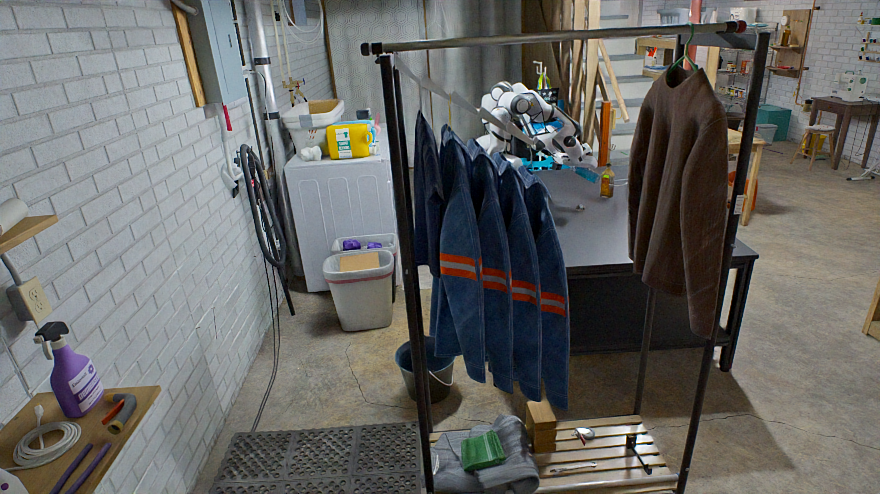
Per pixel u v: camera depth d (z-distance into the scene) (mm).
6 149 1311
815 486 1970
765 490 1977
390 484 2133
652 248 1570
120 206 1820
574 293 3058
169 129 2211
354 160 3381
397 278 3723
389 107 1207
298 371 2911
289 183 3396
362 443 2360
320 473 2207
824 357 2694
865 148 5607
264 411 2615
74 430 1196
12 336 1286
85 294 1595
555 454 2023
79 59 1631
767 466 2081
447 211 1484
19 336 1315
